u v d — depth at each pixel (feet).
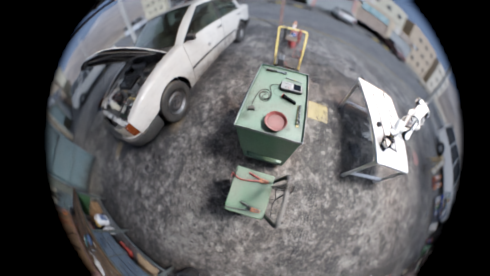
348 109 6.331
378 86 7.828
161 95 4.250
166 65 3.697
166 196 4.415
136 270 1.395
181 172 4.882
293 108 3.068
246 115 2.969
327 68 7.942
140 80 4.164
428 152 4.907
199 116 6.003
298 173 4.926
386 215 3.672
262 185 2.828
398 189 4.148
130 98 3.479
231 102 6.329
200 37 4.694
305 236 3.866
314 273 3.037
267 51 8.505
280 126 2.796
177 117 5.449
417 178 4.114
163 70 3.662
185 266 3.140
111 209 3.597
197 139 5.508
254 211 2.531
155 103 3.857
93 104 7.691
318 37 10.812
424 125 6.542
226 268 3.299
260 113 2.993
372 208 4.014
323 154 5.233
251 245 3.784
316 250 3.550
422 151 5.036
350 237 3.588
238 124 2.871
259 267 3.360
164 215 4.062
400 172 2.814
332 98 6.616
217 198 4.517
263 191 2.773
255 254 3.615
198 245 3.672
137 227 3.567
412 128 1.683
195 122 5.864
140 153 5.155
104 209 2.907
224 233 3.963
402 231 2.792
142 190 4.400
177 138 5.522
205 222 4.103
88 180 3.712
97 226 1.865
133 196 4.208
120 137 3.717
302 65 7.848
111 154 5.023
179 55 4.077
